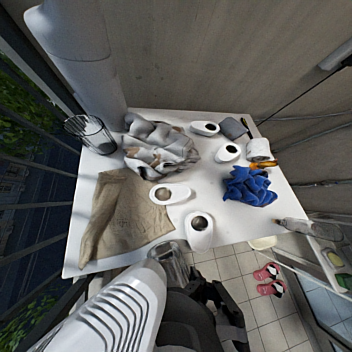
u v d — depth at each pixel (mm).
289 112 566
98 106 226
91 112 252
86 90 192
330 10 239
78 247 203
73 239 206
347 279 557
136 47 267
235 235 256
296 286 905
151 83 355
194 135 355
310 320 839
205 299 134
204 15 229
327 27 265
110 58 171
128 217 234
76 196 235
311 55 320
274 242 960
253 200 263
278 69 350
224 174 316
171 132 282
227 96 433
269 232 272
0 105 182
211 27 247
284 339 818
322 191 711
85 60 152
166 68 318
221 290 128
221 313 105
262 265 986
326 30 270
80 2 112
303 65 345
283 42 285
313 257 781
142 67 310
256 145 322
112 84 198
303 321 876
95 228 206
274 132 765
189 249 230
